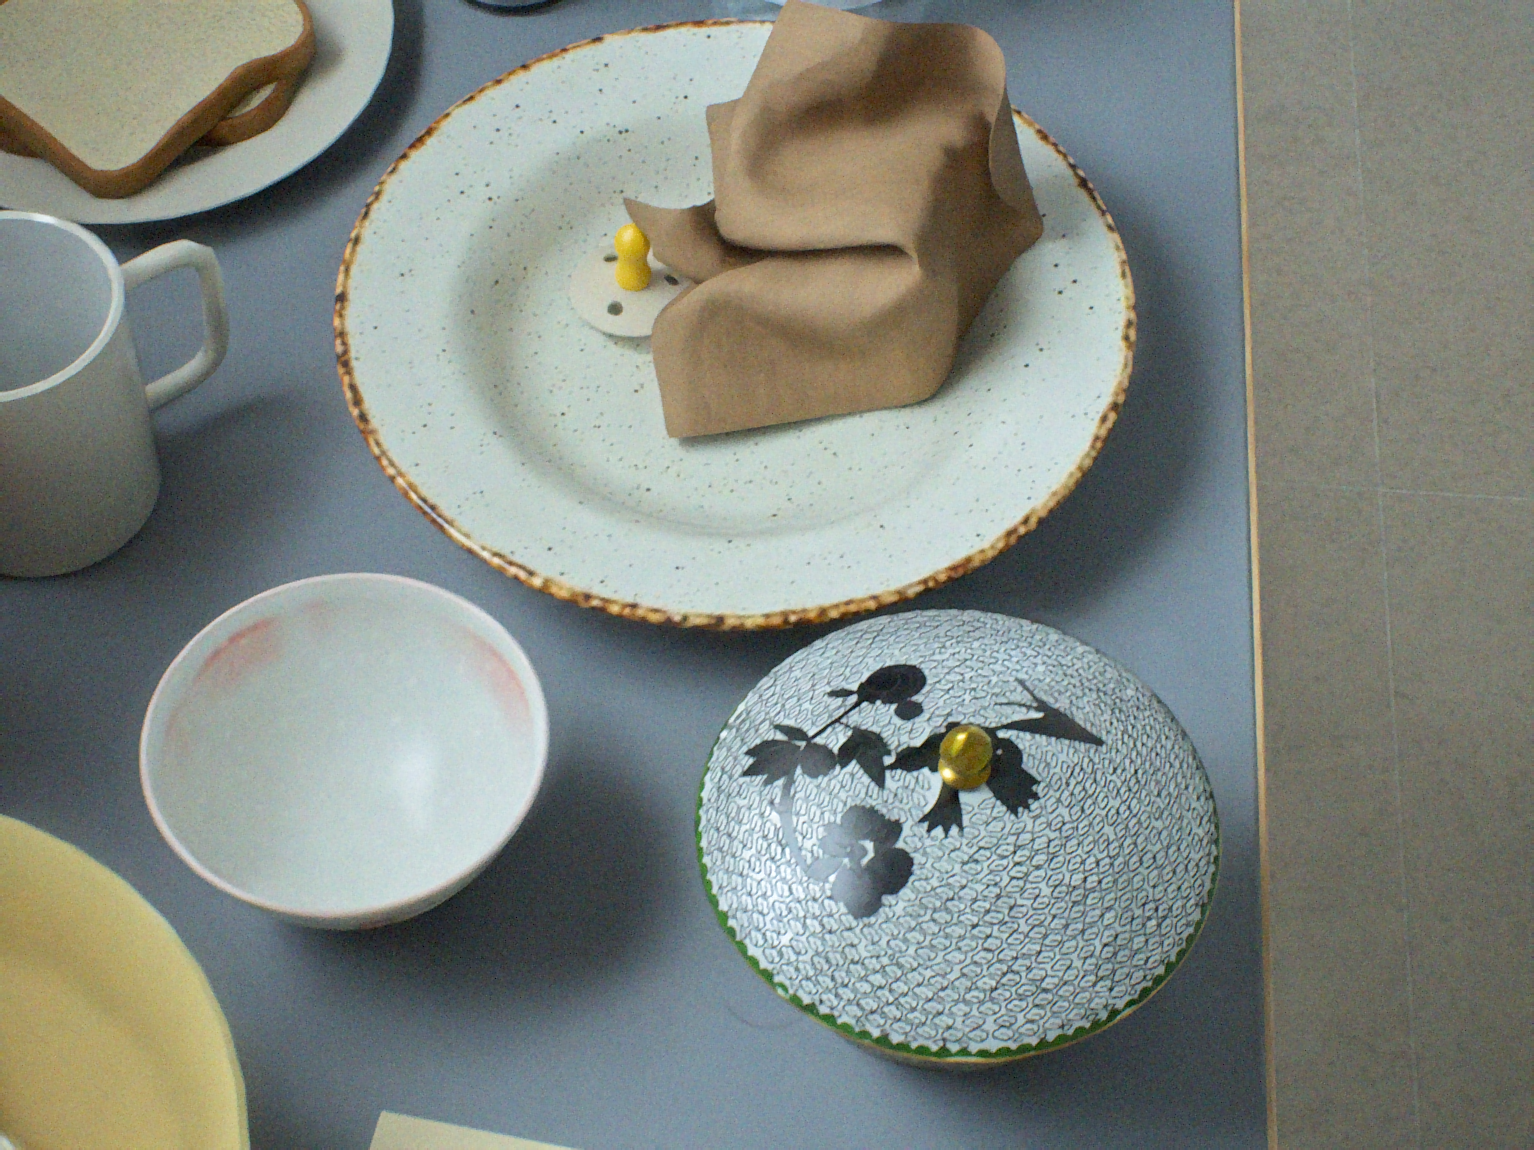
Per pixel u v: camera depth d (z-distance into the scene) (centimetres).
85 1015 88.6
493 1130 90.6
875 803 86.2
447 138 108.7
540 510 99.6
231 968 93.7
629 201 104.3
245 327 108.7
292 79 113.6
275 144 112.0
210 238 111.2
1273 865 183.4
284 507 104.1
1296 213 214.3
